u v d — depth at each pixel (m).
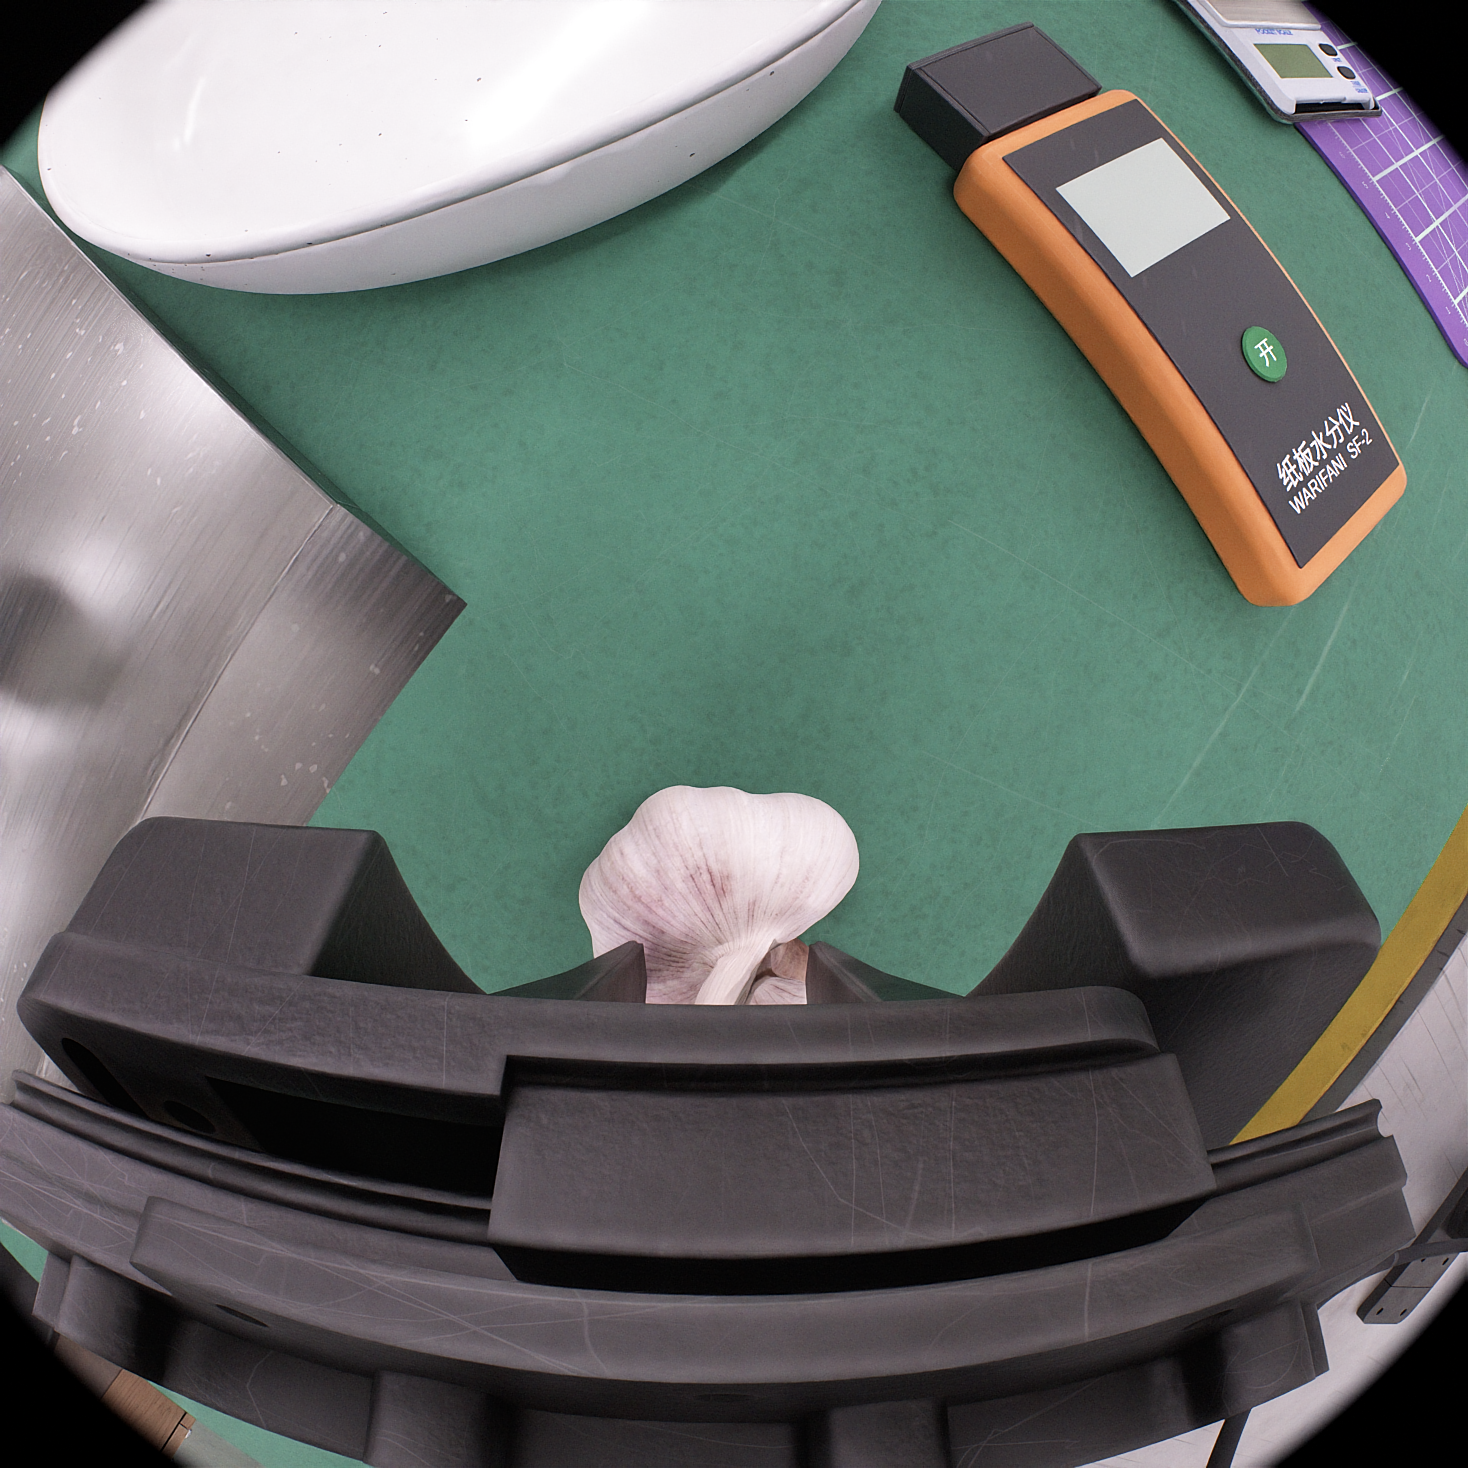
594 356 0.181
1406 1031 0.242
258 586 0.170
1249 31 0.150
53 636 0.172
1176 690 0.187
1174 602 0.185
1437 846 0.191
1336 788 0.189
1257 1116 0.288
